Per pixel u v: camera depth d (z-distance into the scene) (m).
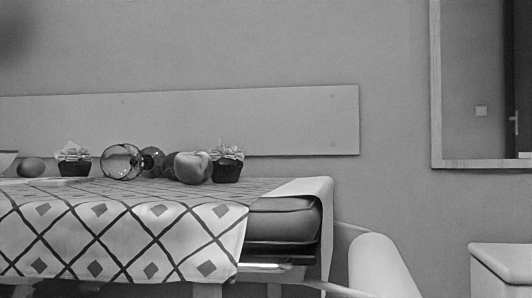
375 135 1.176
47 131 1.323
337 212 1.192
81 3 1.319
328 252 0.821
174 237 0.535
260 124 1.216
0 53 1.364
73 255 0.559
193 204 0.551
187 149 1.250
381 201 1.173
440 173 1.149
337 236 1.192
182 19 1.266
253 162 1.231
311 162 1.204
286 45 1.216
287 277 0.564
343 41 1.191
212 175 0.892
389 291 0.611
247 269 0.489
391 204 1.169
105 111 1.292
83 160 1.021
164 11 1.275
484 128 1.115
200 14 1.257
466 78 1.123
